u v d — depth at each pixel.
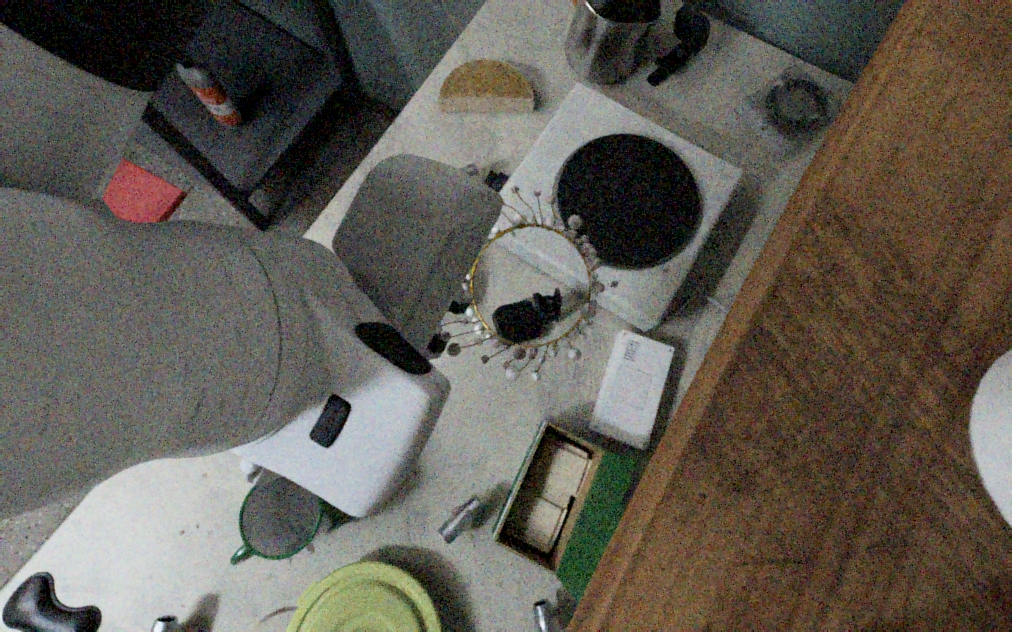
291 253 0.191
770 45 0.768
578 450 0.585
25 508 0.129
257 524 0.522
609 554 0.151
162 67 0.164
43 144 0.150
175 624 0.528
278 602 0.561
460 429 0.612
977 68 0.182
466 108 0.717
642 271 0.610
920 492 0.146
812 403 0.152
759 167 0.716
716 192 0.640
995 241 0.166
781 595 0.138
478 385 0.626
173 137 1.150
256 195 1.657
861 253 0.164
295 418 0.186
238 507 0.583
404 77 1.461
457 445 0.607
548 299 0.609
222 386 0.156
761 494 0.145
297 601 0.536
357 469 0.185
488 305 0.653
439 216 0.228
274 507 0.566
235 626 0.554
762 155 0.721
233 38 1.593
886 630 0.137
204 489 0.587
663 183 0.628
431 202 0.231
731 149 0.722
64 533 0.574
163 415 0.142
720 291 0.667
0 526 1.395
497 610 0.564
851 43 0.733
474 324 0.646
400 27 1.273
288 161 1.692
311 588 0.539
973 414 0.148
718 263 0.678
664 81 0.748
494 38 0.759
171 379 0.140
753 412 0.150
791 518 0.143
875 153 0.174
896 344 0.157
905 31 0.188
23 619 0.550
